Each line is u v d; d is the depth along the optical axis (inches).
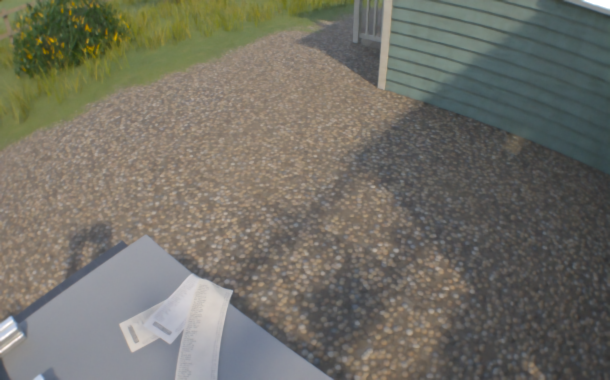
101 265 30.04
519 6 90.98
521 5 90.44
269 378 22.66
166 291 28.09
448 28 109.51
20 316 25.42
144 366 23.00
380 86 138.36
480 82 112.33
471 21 103.18
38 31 168.27
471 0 99.60
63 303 26.69
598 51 81.50
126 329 25.20
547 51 92.19
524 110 106.35
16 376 21.16
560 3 82.28
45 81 163.28
